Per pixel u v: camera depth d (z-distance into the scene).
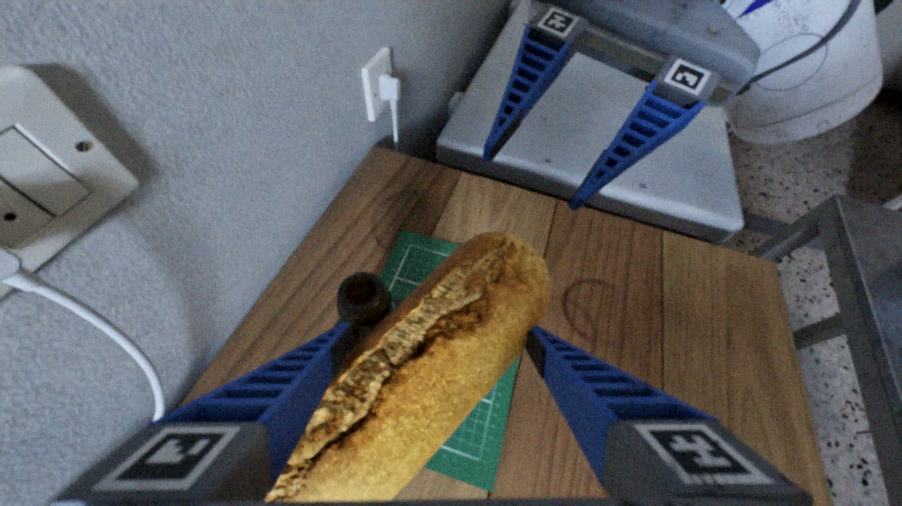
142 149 0.229
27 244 0.182
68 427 0.240
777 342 0.386
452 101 0.710
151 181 0.242
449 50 0.774
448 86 0.855
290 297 0.384
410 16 0.540
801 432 0.334
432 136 0.860
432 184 0.495
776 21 0.252
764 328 0.395
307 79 0.361
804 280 1.514
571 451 0.314
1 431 0.204
